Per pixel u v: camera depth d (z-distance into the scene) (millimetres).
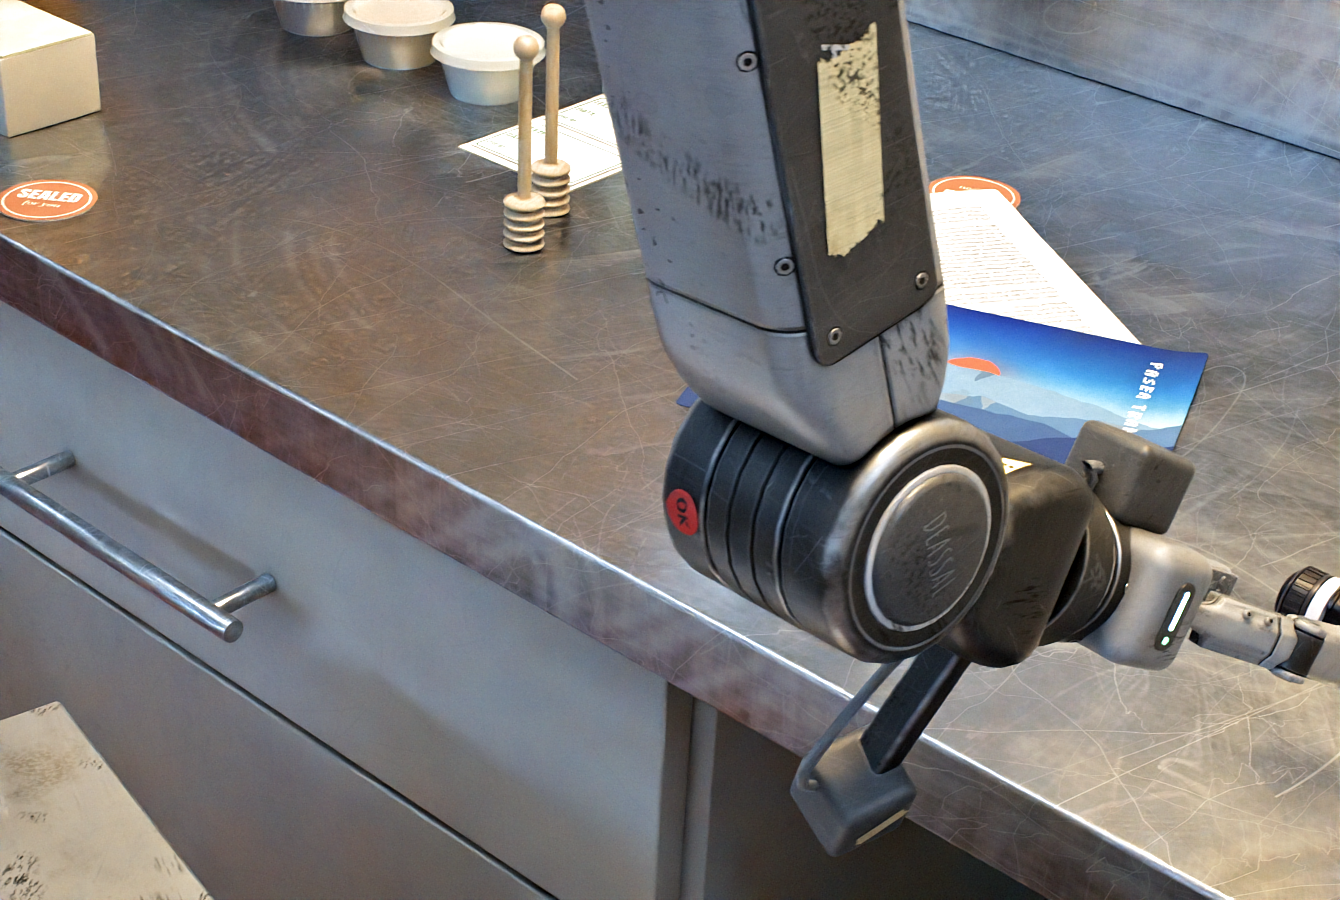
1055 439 937
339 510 971
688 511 489
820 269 428
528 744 939
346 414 928
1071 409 961
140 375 1020
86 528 1054
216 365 972
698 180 425
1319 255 1115
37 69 1160
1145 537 552
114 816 870
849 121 419
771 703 803
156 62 1269
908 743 566
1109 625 551
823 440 450
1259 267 1099
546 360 978
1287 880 700
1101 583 536
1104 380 985
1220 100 1263
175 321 993
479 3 1384
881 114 425
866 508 456
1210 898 694
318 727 1053
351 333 991
